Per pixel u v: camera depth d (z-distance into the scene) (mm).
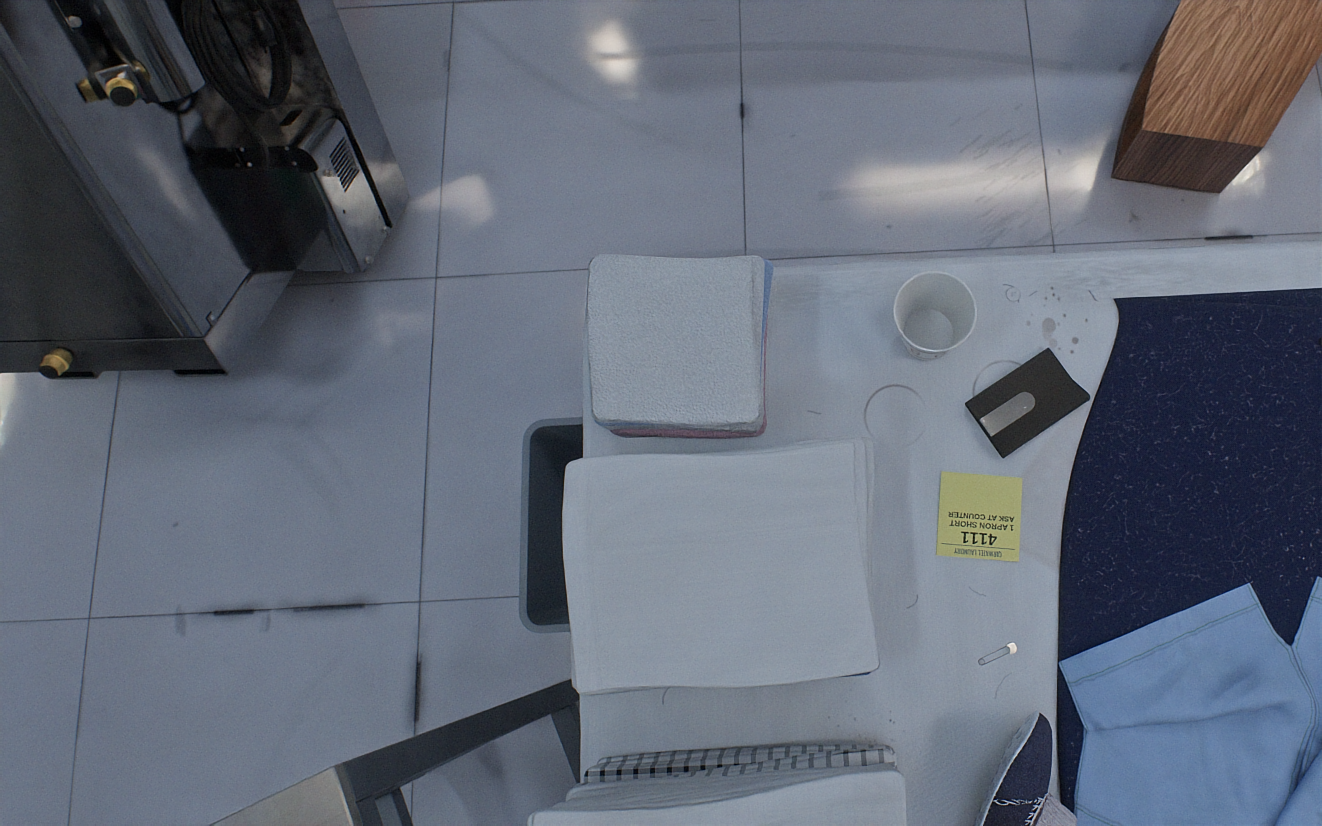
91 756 1546
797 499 750
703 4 1912
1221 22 1683
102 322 1355
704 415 747
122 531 1636
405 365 1720
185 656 1589
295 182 1504
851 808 626
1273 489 844
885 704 799
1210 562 828
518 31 1889
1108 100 1880
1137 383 866
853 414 858
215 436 1680
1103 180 1838
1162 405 861
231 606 1610
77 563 1621
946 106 1868
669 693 797
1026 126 1862
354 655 1596
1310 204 1836
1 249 1256
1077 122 1866
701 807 624
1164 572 825
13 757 1541
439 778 1553
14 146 1147
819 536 743
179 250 1333
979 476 845
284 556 1633
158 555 1628
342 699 1579
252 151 1468
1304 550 833
